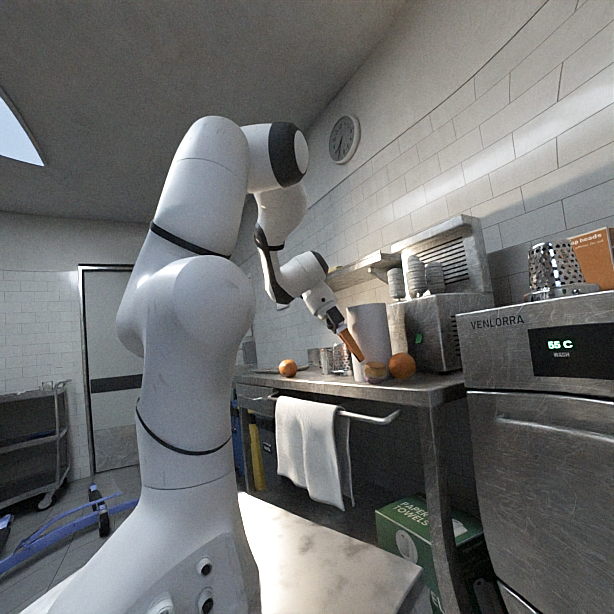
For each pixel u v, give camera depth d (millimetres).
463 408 1354
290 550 436
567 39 1056
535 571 634
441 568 723
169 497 339
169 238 407
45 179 2526
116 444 3202
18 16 1560
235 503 382
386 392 830
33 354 2927
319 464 988
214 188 412
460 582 717
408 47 1499
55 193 2728
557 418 568
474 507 1314
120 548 323
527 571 643
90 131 2059
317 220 2247
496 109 1172
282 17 1490
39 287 3014
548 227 1044
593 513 556
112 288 3377
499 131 1163
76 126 2015
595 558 570
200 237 414
